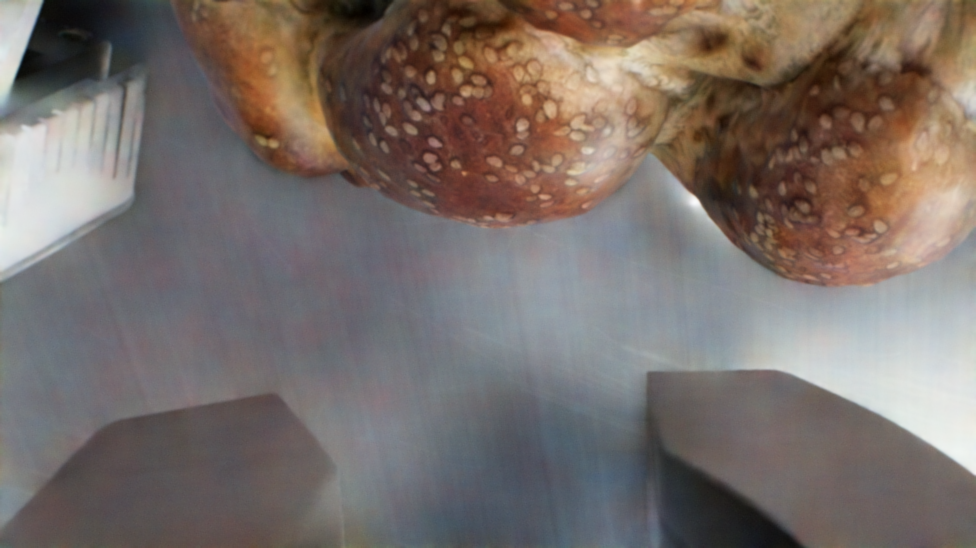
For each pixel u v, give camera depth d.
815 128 0.388
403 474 0.630
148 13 0.522
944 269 0.495
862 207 0.391
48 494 0.179
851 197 0.391
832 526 0.164
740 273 0.519
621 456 0.588
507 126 0.403
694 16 0.386
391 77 0.408
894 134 0.384
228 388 0.628
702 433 0.185
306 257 0.571
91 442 0.193
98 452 0.189
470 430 0.603
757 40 0.386
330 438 0.629
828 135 0.387
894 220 0.394
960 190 0.393
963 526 0.164
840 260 0.404
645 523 0.607
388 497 0.641
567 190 0.417
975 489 0.170
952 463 0.177
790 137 0.393
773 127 0.398
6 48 0.465
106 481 0.181
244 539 0.165
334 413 0.619
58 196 0.493
